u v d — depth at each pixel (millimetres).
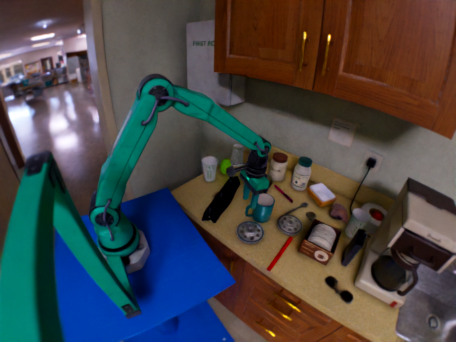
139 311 397
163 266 595
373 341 387
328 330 568
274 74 664
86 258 256
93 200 473
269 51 642
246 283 838
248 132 524
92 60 867
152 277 558
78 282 503
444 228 323
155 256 624
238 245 704
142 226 731
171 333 1042
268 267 619
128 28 873
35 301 67
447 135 344
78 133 3772
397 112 433
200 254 642
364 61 448
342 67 504
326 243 603
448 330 380
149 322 439
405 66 373
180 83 1270
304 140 1012
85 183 2383
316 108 901
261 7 582
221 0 667
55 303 85
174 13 1012
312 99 898
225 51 764
